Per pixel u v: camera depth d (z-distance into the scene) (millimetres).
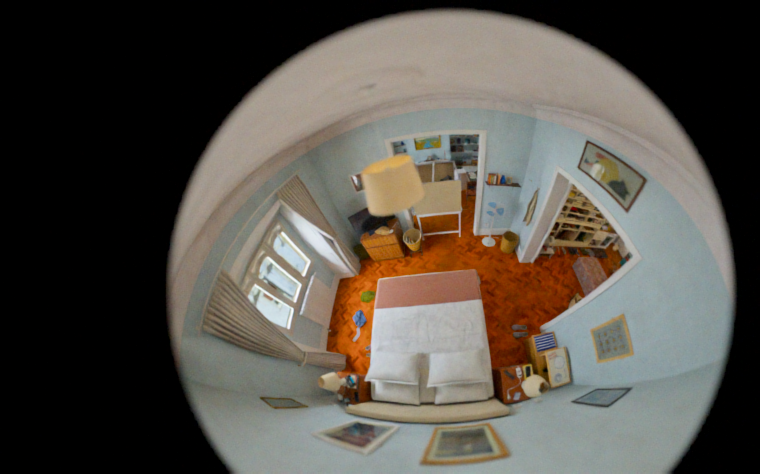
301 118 262
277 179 961
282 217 1556
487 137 1780
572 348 1787
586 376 1411
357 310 3084
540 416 1009
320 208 2120
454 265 3490
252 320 818
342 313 3061
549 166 1640
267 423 340
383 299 2540
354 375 1786
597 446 300
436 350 2145
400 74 231
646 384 479
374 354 2087
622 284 961
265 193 845
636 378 654
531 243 2902
